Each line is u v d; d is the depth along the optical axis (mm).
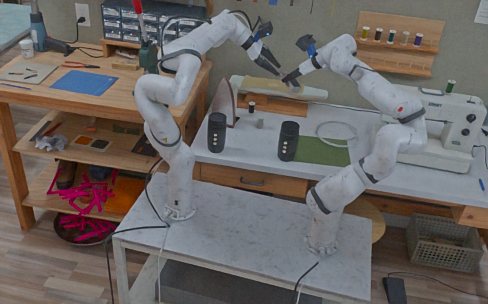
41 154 2220
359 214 2128
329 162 1949
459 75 2211
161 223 1760
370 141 2070
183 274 1939
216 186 1968
